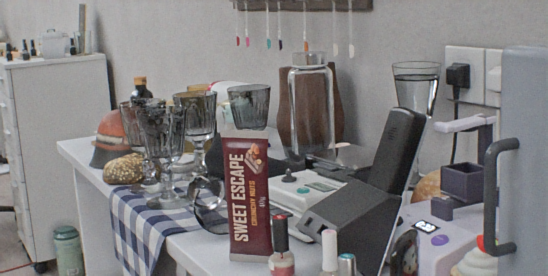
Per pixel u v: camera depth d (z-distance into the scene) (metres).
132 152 1.331
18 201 2.994
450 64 1.059
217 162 1.017
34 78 2.734
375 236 0.747
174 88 2.234
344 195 0.785
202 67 1.991
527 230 0.554
